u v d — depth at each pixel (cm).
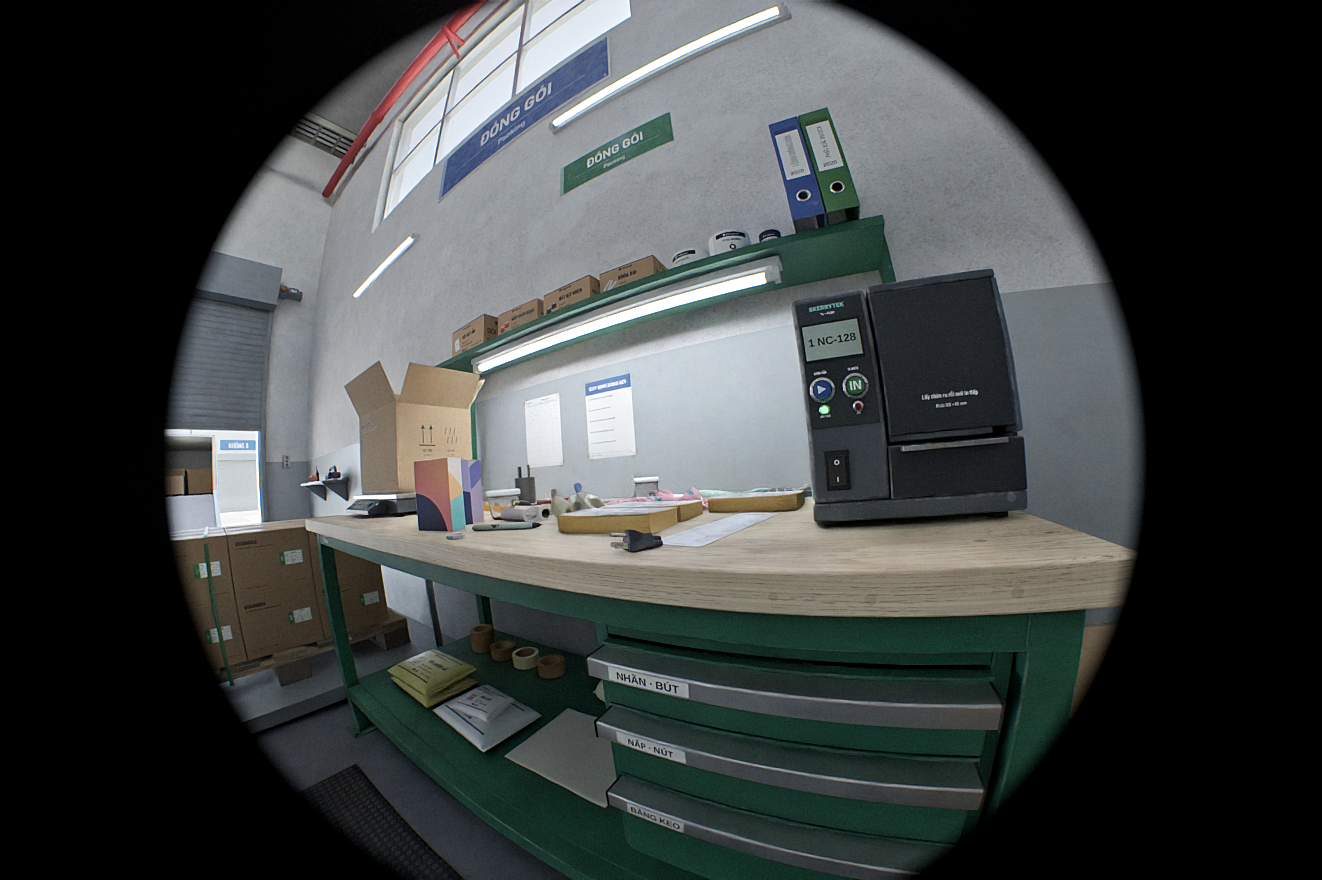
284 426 340.3
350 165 351.3
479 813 61.9
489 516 94.3
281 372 336.7
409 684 102.0
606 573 38.2
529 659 128.9
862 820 27.2
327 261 354.6
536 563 43.2
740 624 34.4
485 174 181.5
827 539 39.0
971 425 35.8
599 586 38.6
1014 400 33.2
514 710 95.3
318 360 343.8
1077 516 67.1
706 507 77.1
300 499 352.8
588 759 78.9
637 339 130.6
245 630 103.2
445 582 59.5
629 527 54.7
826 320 43.6
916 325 38.4
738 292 106.4
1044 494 71.8
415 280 216.7
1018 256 71.9
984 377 34.8
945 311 36.6
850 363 42.4
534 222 158.1
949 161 77.9
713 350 117.0
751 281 89.2
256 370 307.5
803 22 93.1
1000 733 23.9
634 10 130.4
